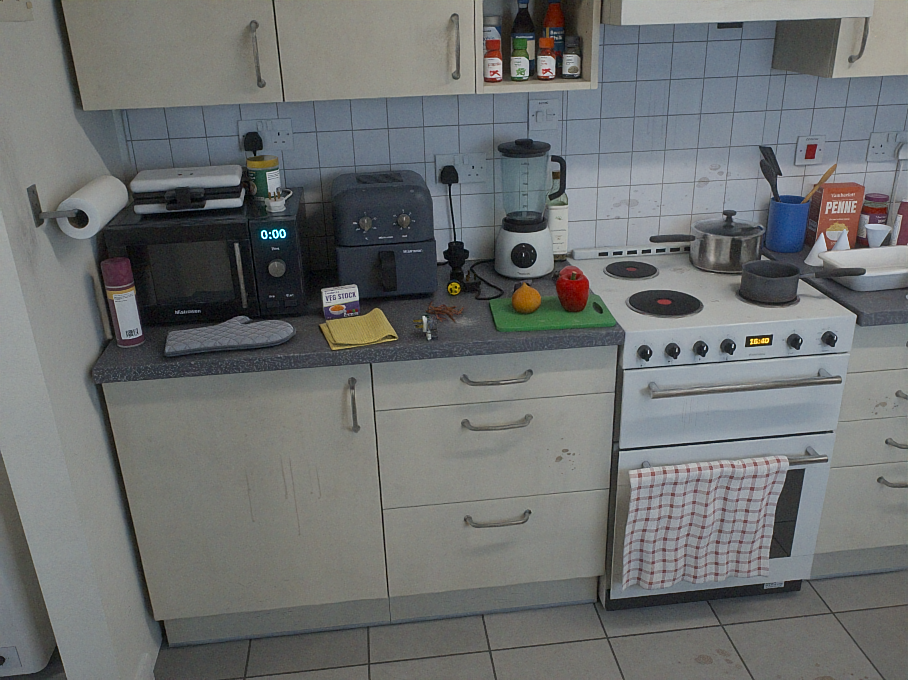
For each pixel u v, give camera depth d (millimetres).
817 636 2218
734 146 2400
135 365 1808
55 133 1755
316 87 1902
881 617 2277
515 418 2016
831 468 2196
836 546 2305
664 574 2134
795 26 2186
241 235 1942
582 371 1986
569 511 2148
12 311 1543
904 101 2407
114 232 1904
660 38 2253
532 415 2019
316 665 2173
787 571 2278
